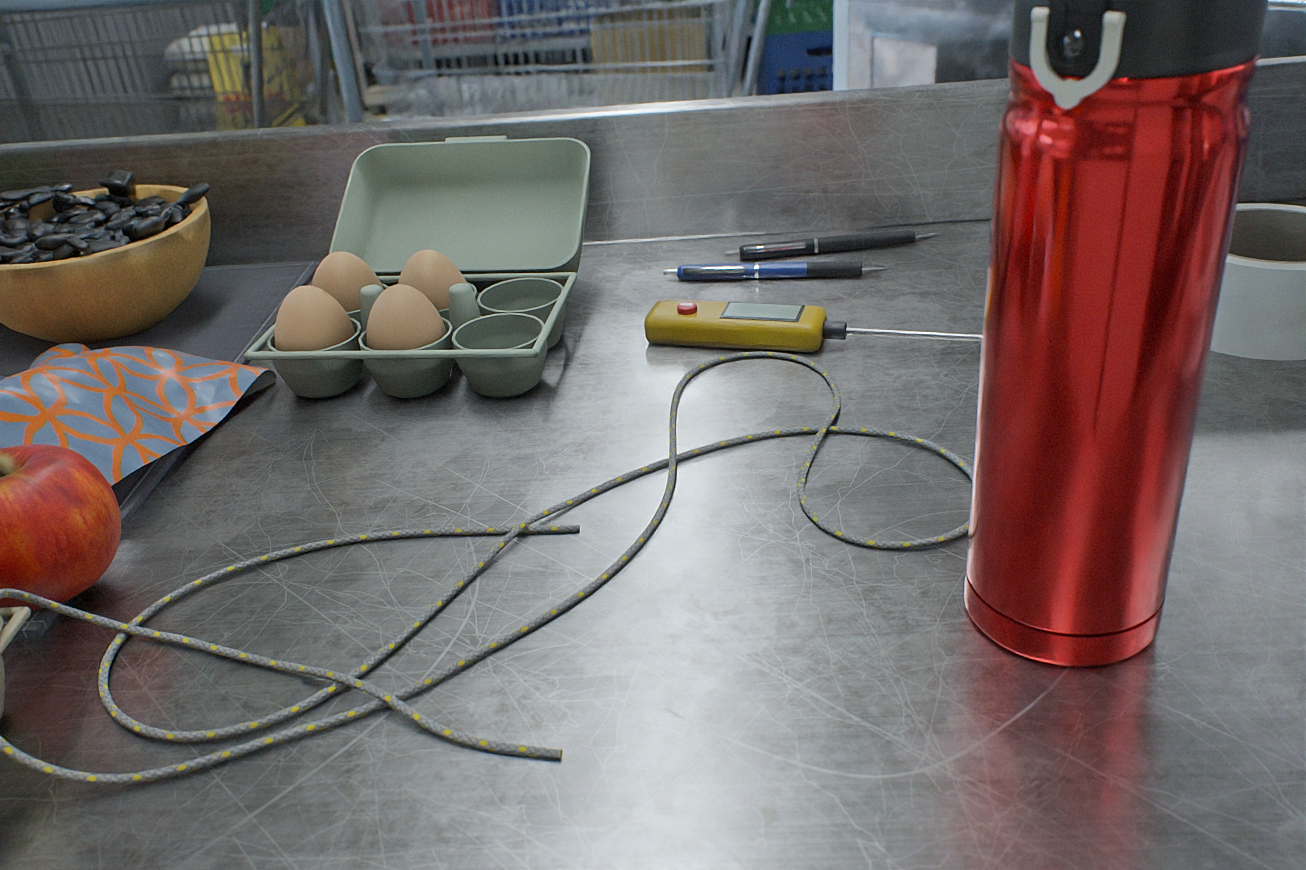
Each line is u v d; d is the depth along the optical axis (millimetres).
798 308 635
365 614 454
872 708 389
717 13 3137
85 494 452
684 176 774
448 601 457
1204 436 524
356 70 4960
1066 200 322
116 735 405
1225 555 448
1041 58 309
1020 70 324
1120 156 310
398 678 419
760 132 758
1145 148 308
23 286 639
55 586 450
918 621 426
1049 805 348
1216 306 345
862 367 609
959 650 411
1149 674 394
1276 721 372
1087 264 327
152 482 550
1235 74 305
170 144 772
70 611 442
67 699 423
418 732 394
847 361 616
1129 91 303
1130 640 393
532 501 517
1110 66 297
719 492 512
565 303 652
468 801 366
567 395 605
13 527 434
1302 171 764
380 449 569
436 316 604
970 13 1202
